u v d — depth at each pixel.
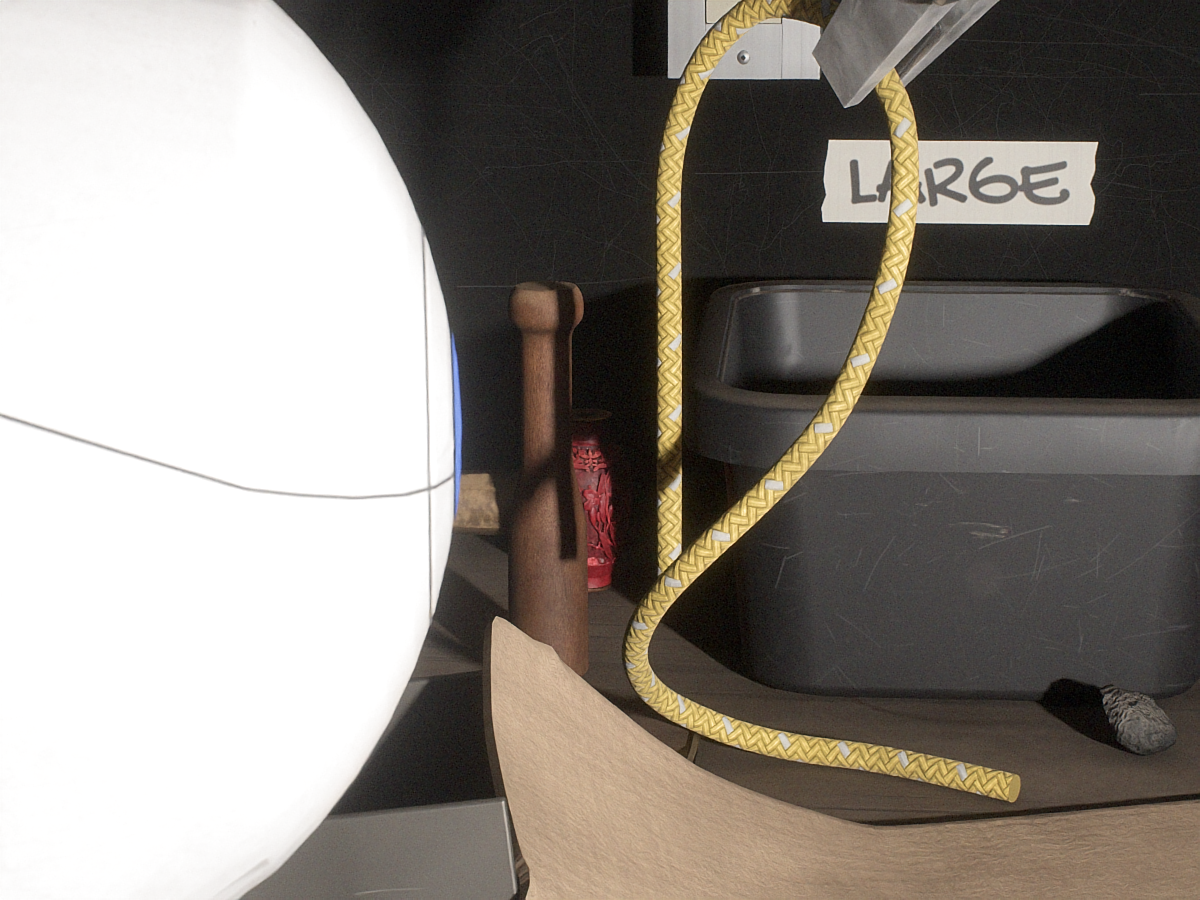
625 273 1.231
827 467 0.905
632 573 1.120
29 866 0.254
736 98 1.209
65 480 0.241
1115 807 0.832
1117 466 0.896
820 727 0.922
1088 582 0.928
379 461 0.262
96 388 0.242
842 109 1.204
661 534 0.871
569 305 0.944
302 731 0.262
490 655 0.737
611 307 1.235
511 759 0.706
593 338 1.239
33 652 0.244
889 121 0.781
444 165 1.231
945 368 1.145
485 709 0.722
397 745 0.767
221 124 0.254
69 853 0.255
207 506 0.245
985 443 0.898
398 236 0.273
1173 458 0.894
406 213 0.280
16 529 0.240
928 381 1.146
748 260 1.223
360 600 0.262
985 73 1.193
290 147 0.259
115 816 0.255
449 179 1.232
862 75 0.772
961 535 0.927
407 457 0.267
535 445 0.956
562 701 0.750
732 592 1.091
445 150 1.230
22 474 0.240
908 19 0.747
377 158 0.277
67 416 0.241
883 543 0.930
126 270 0.244
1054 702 0.948
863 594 0.937
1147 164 1.192
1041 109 1.193
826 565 0.934
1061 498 0.920
